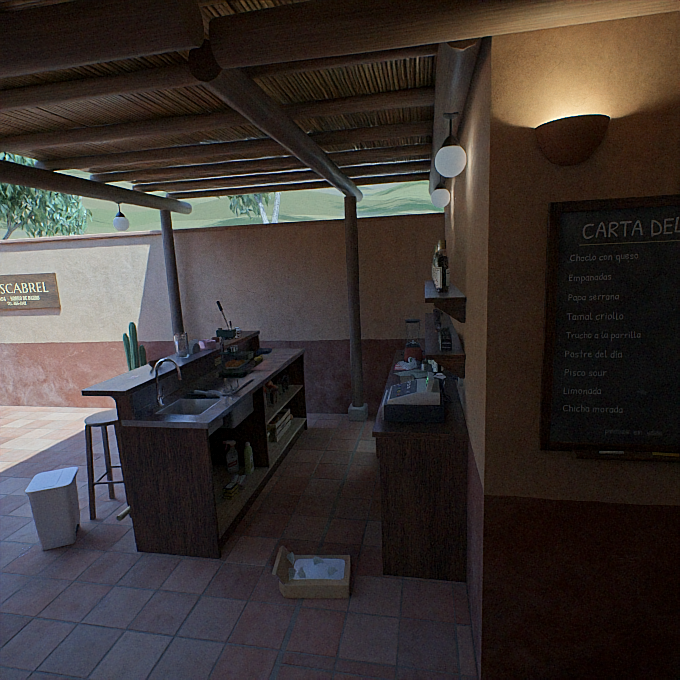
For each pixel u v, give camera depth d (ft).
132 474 9.180
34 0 4.877
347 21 4.385
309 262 16.641
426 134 9.826
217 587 8.374
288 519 10.484
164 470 9.012
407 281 16.087
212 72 5.272
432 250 15.721
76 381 19.619
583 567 5.542
